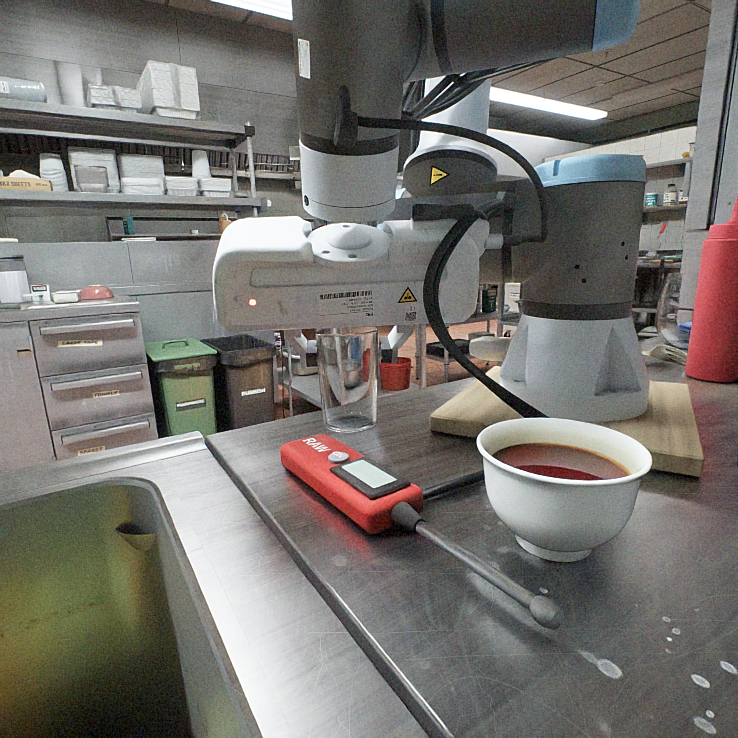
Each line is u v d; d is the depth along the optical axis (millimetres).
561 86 5755
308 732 157
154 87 2390
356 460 310
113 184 2577
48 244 2284
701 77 5375
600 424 376
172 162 4745
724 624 196
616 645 187
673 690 168
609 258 369
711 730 154
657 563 235
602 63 5071
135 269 2503
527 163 283
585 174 358
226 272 319
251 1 3484
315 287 342
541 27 277
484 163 420
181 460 372
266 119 4200
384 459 362
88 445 2029
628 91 5956
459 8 283
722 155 823
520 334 423
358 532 269
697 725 155
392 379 2834
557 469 248
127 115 2378
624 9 261
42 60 3317
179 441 396
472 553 228
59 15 3324
